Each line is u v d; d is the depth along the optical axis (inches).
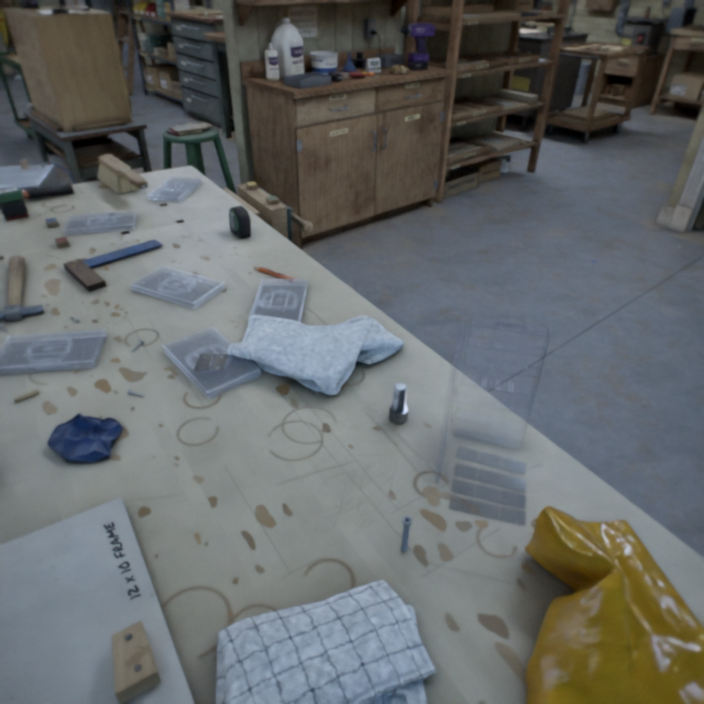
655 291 118.75
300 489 30.24
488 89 179.55
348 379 38.19
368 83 122.56
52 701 20.87
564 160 196.27
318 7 128.93
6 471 31.06
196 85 226.60
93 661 22.07
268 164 129.95
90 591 24.50
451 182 162.51
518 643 23.54
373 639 22.31
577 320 108.80
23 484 30.31
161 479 30.71
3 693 21.08
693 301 115.42
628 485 74.61
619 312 111.46
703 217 143.87
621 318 109.59
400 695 21.30
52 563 25.61
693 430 83.54
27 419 34.55
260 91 121.52
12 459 31.80
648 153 204.64
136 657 21.38
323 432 33.88
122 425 34.20
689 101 243.25
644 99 269.46
